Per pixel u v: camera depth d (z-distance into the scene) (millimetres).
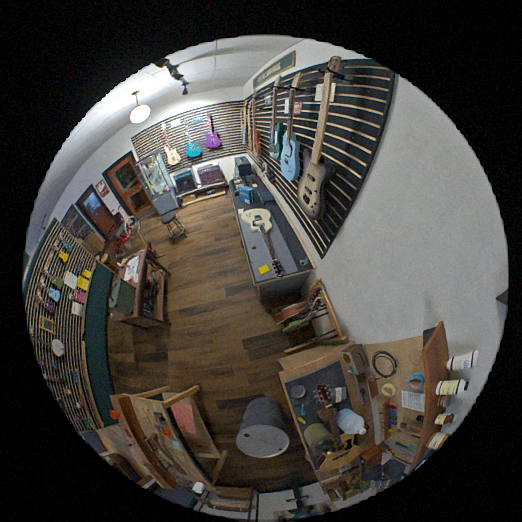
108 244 2696
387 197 396
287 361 1240
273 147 975
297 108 514
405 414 244
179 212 2973
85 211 1392
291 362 1133
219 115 1487
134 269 1344
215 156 2451
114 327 1623
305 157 658
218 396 1365
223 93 973
